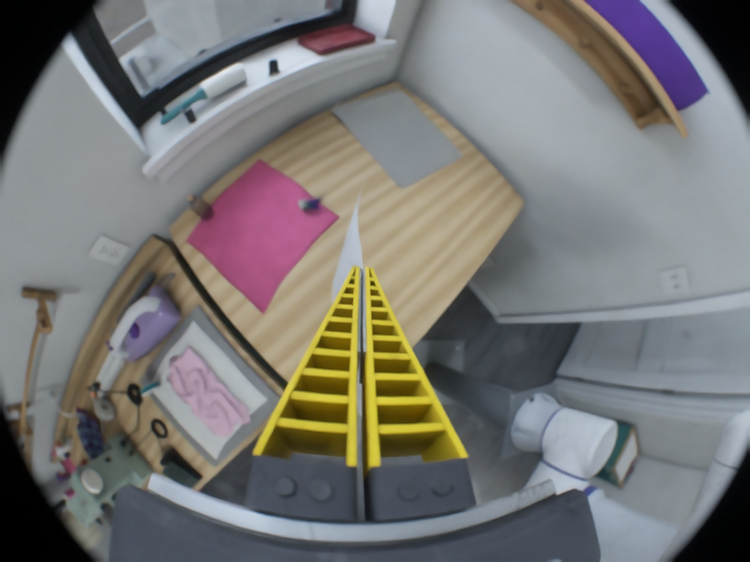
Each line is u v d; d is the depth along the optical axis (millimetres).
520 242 913
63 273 188
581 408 1359
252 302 484
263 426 485
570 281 814
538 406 534
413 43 526
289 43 395
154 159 284
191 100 286
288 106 503
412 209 610
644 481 638
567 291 862
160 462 347
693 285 304
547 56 315
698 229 232
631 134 290
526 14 248
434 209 626
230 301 472
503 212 688
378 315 90
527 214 783
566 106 390
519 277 1073
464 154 691
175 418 411
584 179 502
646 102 192
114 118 150
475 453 1357
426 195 627
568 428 400
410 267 583
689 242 277
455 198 649
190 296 489
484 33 369
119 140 189
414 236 598
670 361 696
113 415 326
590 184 496
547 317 1068
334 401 52
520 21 276
